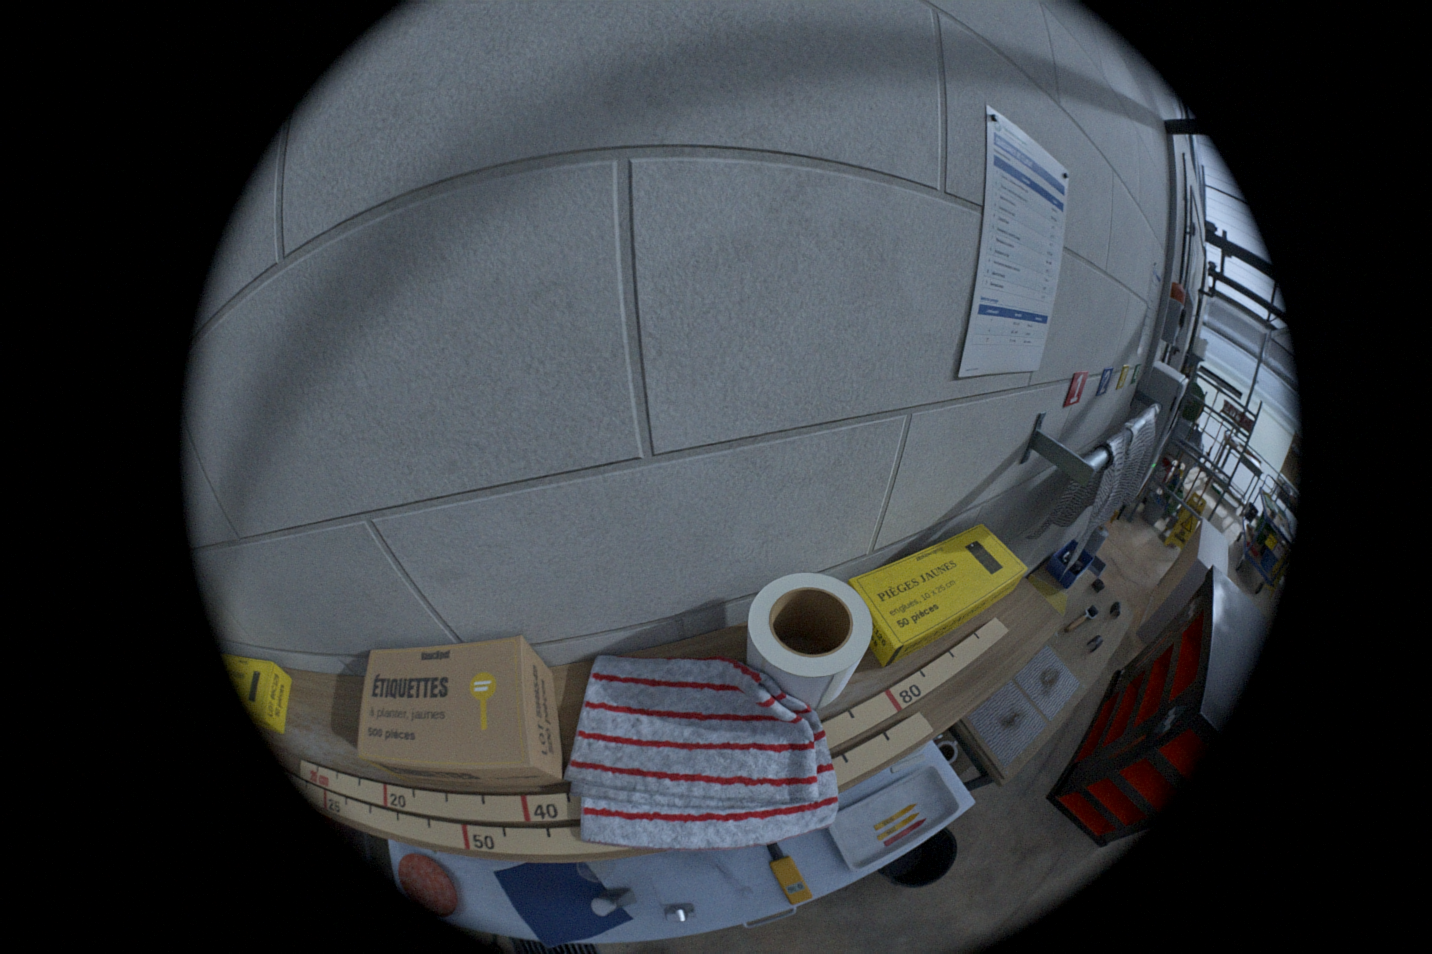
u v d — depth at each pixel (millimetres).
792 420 304
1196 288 1134
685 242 205
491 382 202
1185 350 1520
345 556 199
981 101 195
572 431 240
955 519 521
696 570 355
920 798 535
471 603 277
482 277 169
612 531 295
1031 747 556
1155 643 922
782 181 202
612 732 289
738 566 374
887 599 400
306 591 185
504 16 77
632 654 388
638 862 427
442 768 167
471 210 146
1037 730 593
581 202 171
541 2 81
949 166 227
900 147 209
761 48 144
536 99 125
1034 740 571
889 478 394
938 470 427
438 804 163
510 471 236
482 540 252
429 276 153
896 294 277
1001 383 396
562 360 214
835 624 363
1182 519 1772
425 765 159
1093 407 611
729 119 170
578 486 263
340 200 95
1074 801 648
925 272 275
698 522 323
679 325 232
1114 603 853
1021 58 165
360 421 168
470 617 284
